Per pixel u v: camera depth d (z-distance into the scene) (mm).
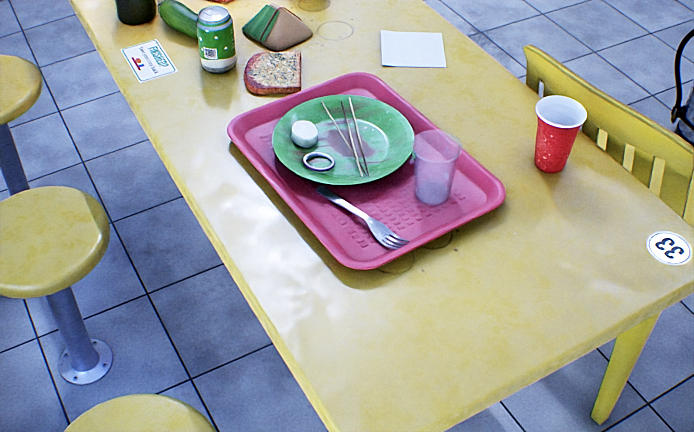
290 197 1227
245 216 1230
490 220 1232
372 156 1313
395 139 1335
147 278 2125
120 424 1312
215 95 1445
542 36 2990
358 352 1057
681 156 1297
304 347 1061
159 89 1457
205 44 1441
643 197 1275
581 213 1246
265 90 1439
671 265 1172
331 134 1351
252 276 1146
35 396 1856
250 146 1334
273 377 1915
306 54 1540
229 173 1298
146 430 1306
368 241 1189
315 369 1037
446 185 1276
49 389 1872
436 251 1185
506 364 1047
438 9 3110
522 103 1442
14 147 2122
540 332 1084
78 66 2816
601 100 1329
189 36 1583
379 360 1049
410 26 1618
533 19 3076
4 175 2160
